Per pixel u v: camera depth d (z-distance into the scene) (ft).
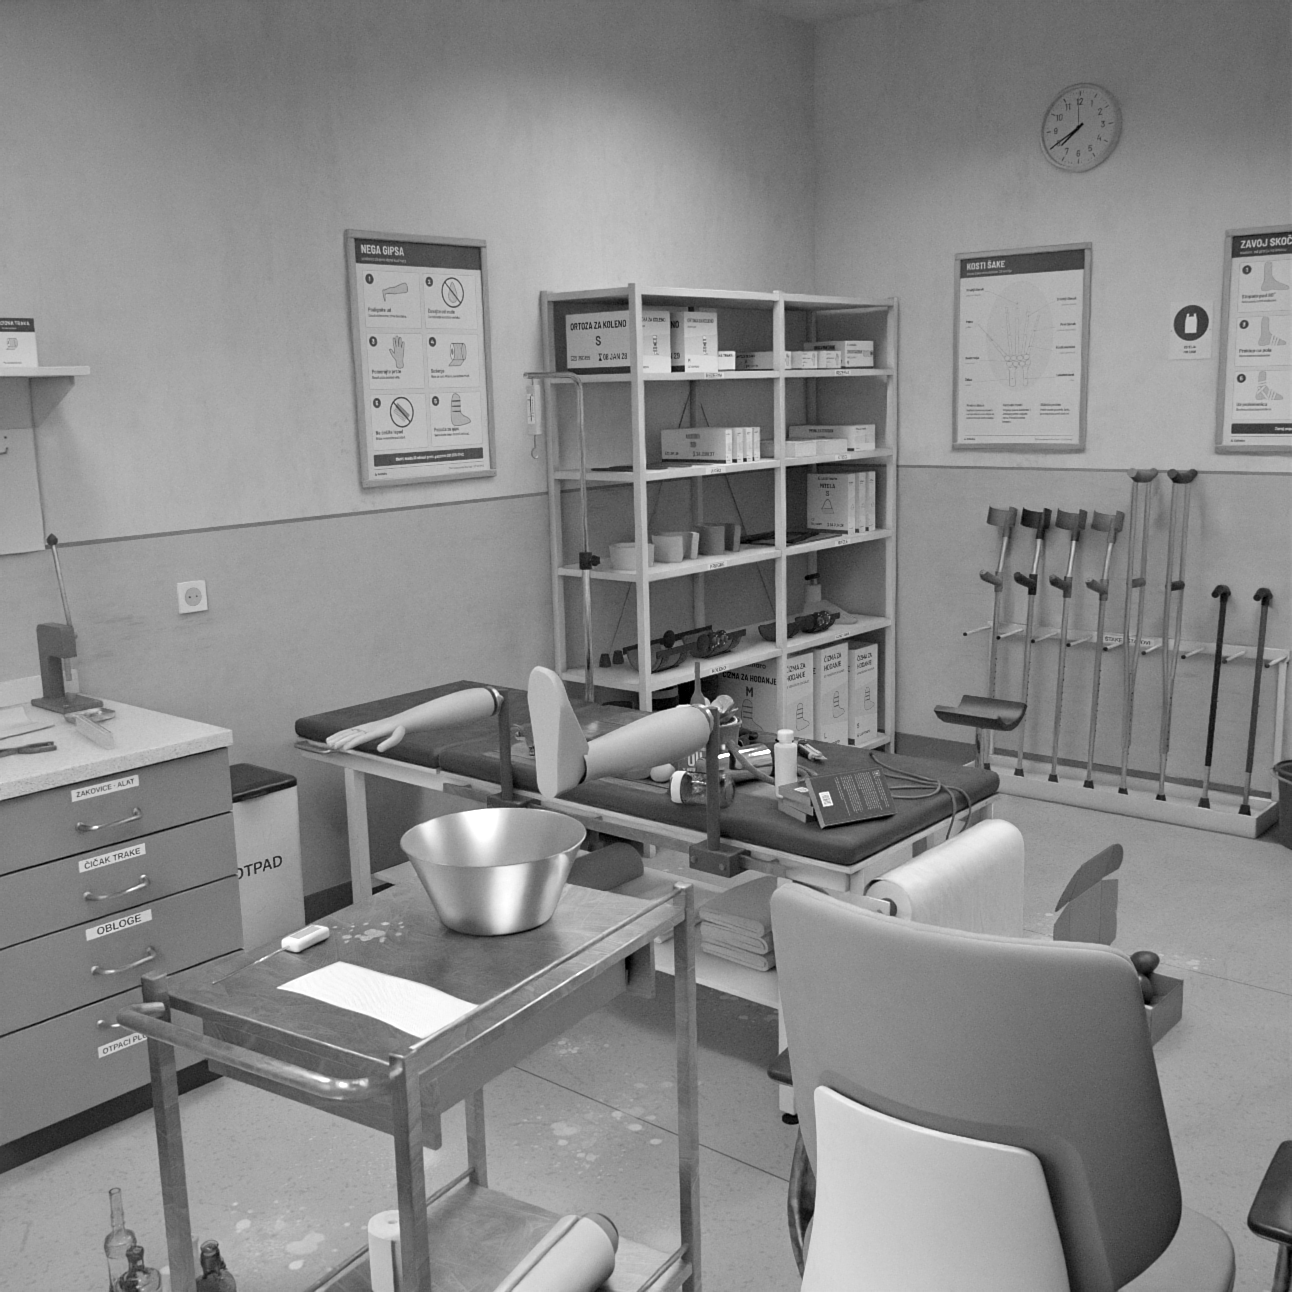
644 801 10.309
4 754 9.700
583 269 15.890
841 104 18.651
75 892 9.585
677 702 16.883
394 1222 6.906
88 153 11.422
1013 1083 4.488
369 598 14.054
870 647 19.030
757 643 17.607
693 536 16.301
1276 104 15.217
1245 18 15.284
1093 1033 4.373
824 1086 4.983
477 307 14.723
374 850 14.430
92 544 11.783
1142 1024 4.352
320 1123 10.184
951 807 10.172
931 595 18.921
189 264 12.200
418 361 14.199
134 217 11.775
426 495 14.481
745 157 17.909
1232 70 15.451
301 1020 5.587
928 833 9.981
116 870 9.800
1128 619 16.457
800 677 17.842
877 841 9.416
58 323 11.375
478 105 14.482
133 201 11.754
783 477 16.863
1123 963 4.284
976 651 18.612
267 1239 8.805
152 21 11.722
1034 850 15.598
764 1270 8.367
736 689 18.089
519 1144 9.831
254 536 12.970
